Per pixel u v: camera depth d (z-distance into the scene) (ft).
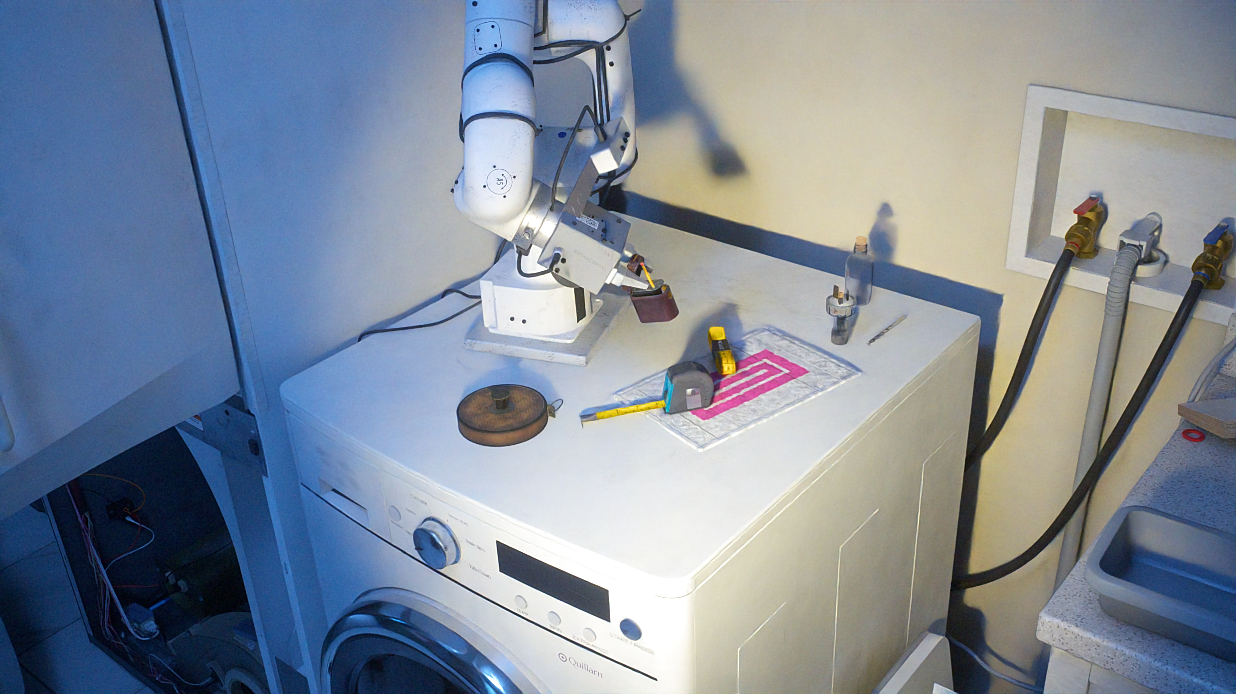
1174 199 5.737
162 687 8.031
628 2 6.944
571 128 5.311
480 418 5.018
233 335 5.391
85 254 4.414
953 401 5.766
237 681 7.514
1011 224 5.974
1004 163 5.885
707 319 5.823
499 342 5.596
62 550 8.148
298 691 6.693
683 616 4.292
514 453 4.913
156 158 4.714
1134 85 5.353
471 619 5.014
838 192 6.559
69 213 4.317
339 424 5.155
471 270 6.407
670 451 4.879
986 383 6.456
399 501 5.005
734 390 5.232
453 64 5.899
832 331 5.545
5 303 4.123
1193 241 5.761
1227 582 4.318
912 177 6.235
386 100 5.639
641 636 4.397
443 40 5.806
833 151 6.474
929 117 6.038
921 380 5.376
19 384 4.231
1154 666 4.059
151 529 8.691
